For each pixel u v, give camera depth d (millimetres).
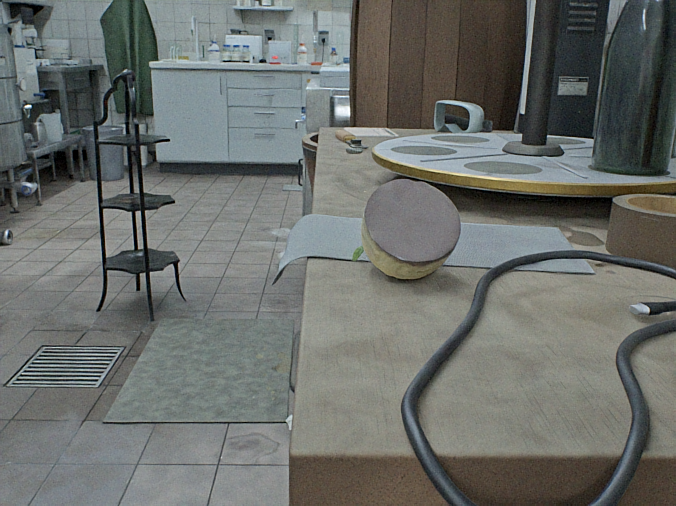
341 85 2935
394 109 1685
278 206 4457
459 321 464
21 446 1744
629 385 363
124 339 2392
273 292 2883
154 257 2696
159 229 3839
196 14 5715
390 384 374
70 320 2548
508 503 320
